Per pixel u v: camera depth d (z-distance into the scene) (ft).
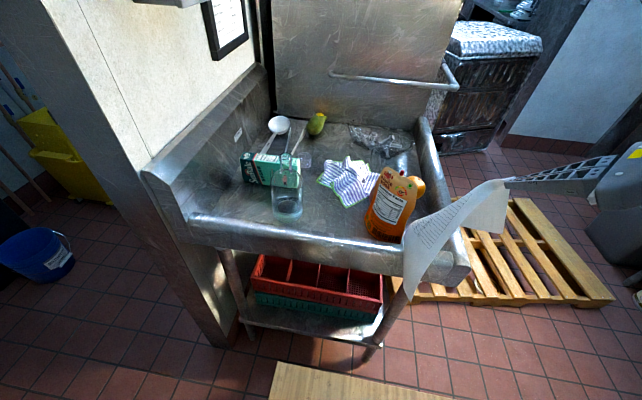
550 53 7.140
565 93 7.495
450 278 1.968
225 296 3.569
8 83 5.449
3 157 5.544
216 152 2.355
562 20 7.136
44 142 5.075
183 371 3.964
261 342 4.291
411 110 3.427
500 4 11.838
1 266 4.648
